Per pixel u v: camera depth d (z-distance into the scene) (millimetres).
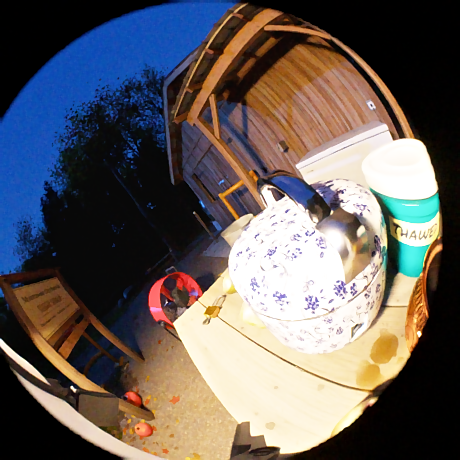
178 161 4271
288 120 1553
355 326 101
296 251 116
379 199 124
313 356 161
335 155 982
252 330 312
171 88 2255
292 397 116
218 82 959
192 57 1263
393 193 82
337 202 116
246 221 599
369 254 70
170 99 2495
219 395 193
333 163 1051
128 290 6144
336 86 666
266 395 148
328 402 64
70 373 451
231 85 1624
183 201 9560
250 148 2386
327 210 99
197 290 1879
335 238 79
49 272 1135
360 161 793
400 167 64
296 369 161
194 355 343
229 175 3251
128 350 1496
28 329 370
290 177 127
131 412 544
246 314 296
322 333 108
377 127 422
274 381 166
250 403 147
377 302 85
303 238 121
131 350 1539
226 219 4565
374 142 548
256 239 188
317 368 136
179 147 3759
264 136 2026
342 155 920
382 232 75
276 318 133
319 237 105
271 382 168
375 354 66
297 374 151
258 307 144
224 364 266
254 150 2343
